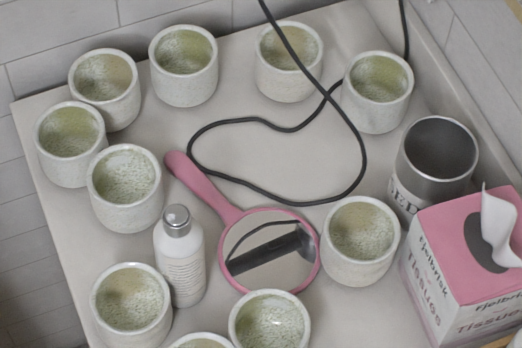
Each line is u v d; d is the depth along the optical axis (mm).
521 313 953
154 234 910
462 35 1018
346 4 1221
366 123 1089
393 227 981
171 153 1095
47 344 1835
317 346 987
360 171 1029
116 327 993
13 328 1721
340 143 1112
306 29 1111
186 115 1134
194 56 1157
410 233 955
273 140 1115
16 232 1447
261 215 1053
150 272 956
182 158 1091
